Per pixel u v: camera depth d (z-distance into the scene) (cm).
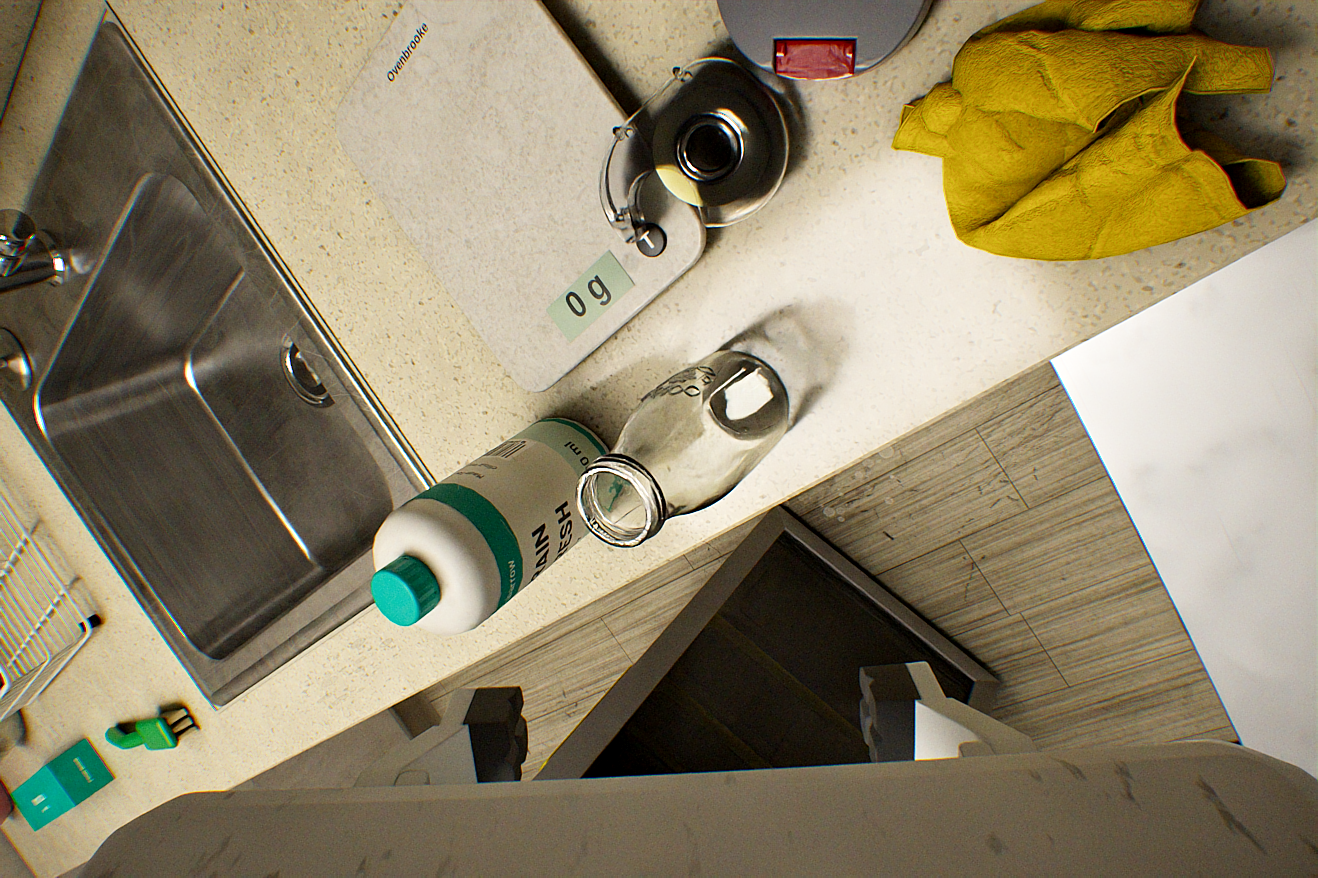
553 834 14.1
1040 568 142.1
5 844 165.2
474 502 48.2
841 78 40.9
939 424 141.7
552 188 49.9
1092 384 51.6
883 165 42.5
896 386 46.3
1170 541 52.6
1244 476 49.3
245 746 98.2
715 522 55.1
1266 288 45.5
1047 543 140.0
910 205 42.6
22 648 117.2
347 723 85.3
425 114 52.2
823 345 47.4
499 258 53.5
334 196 60.7
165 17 62.5
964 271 42.5
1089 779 14.2
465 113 50.8
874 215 43.6
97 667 111.1
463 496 48.3
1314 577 49.3
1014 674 151.2
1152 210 35.6
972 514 144.5
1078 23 35.2
